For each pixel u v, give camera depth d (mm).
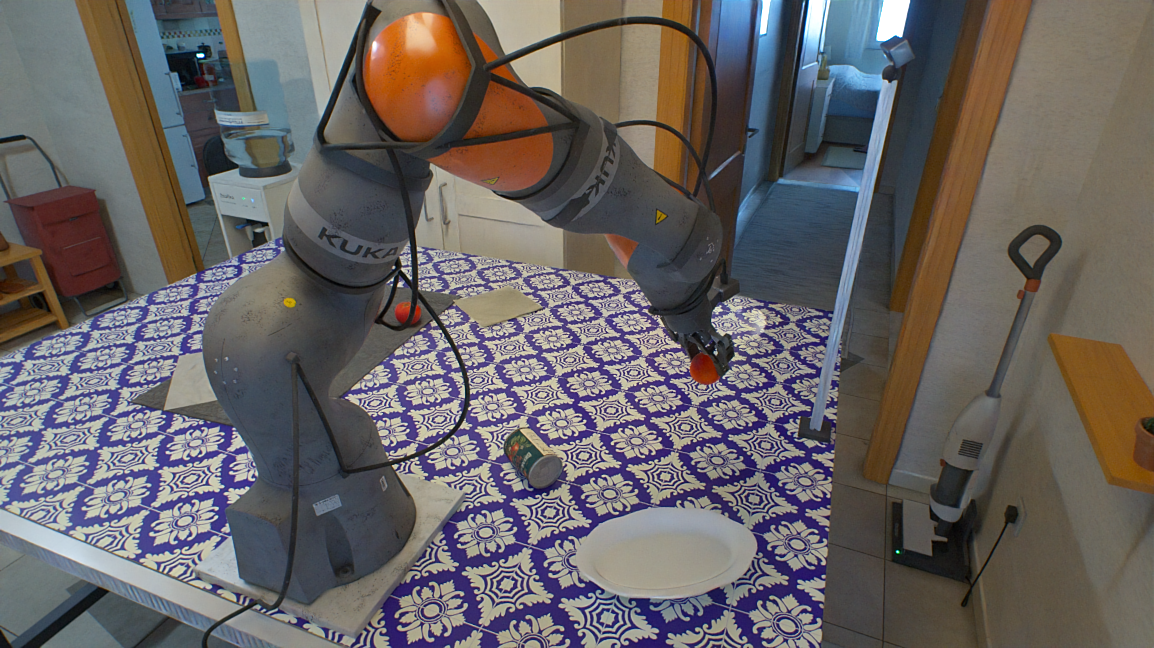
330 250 693
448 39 550
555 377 1451
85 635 1899
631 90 2235
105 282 3754
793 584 954
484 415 1322
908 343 2224
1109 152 1695
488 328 1655
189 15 5495
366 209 669
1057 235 1683
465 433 1269
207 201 5640
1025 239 1713
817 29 6203
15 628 1918
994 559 1933
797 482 1150
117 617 1953
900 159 5811
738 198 3205
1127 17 1653
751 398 1382
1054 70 1757
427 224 2223
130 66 3292
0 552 2172
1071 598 1386
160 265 3762
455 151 581
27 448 1221
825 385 1221
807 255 4583
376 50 563
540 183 681
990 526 2035
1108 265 1553
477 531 1043
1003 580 1820
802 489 1134
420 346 1571
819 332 1646
